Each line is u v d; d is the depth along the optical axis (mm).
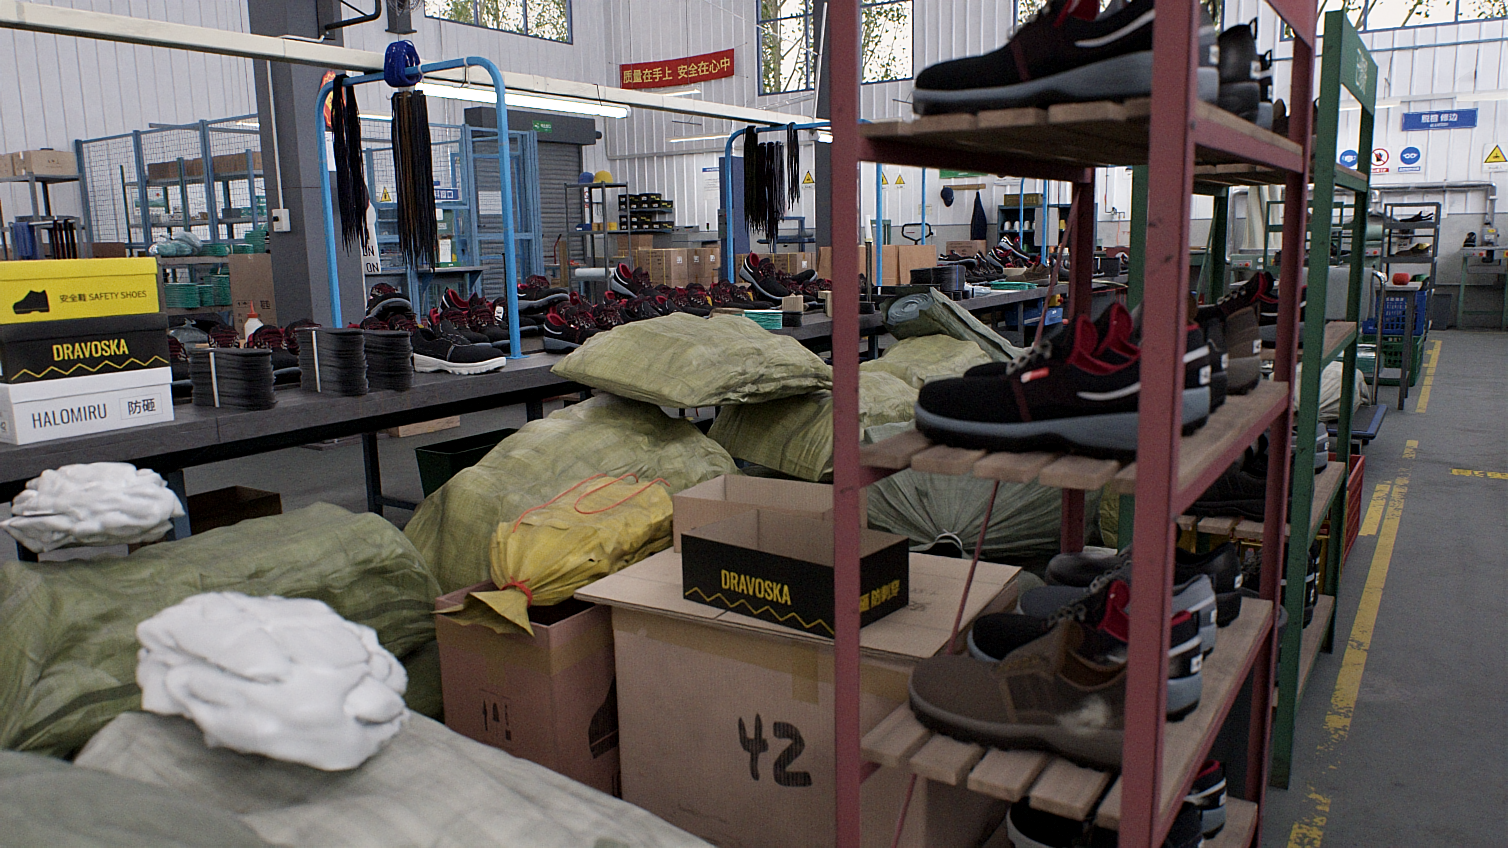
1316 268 1957
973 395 1196
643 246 16997
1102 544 3375
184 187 10039
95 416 2212
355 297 6069
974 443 1189
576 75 17144
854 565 1194
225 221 9830
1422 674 2660
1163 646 1019
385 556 2018
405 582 2061
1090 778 1182
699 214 17073
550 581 1935
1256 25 1313
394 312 3412
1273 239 12023
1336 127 1903
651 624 1847
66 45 10920
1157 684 1022
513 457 2592
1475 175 11298
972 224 14431
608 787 2014
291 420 2537
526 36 16209
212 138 12284
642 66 17190
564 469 2574
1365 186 2563
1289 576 2067
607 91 4533
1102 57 1052
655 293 4709
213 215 9814
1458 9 11167
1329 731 2374
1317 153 1926
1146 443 993
